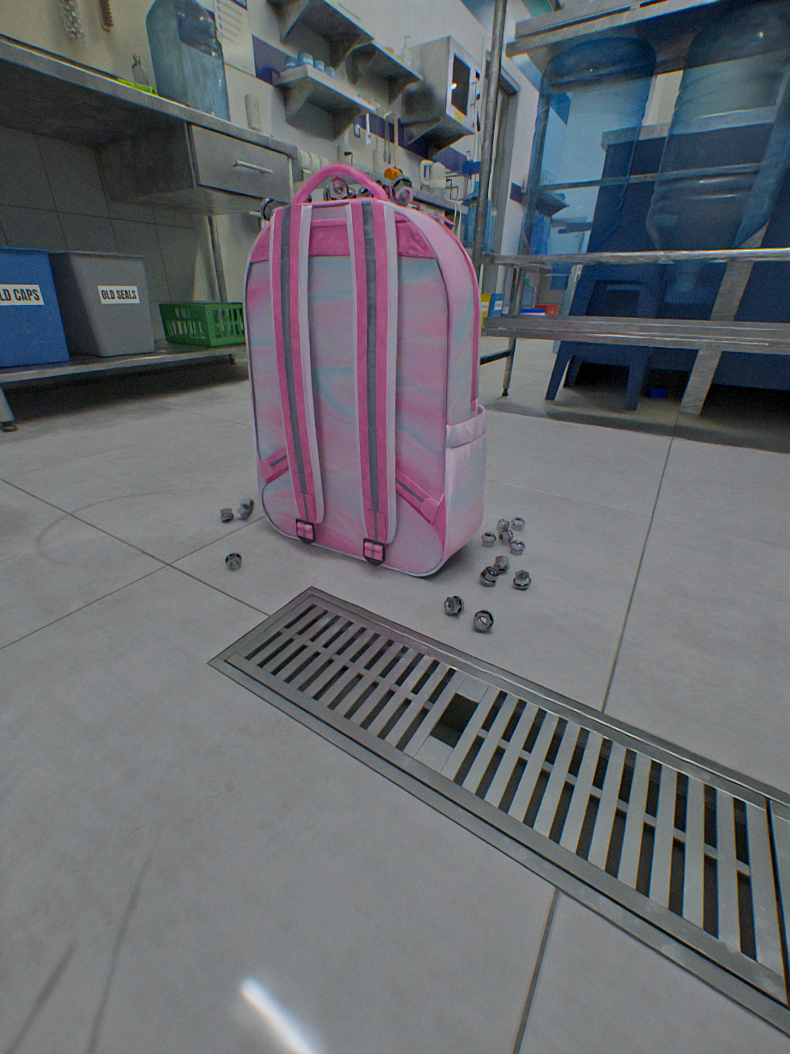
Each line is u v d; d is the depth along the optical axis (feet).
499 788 1.205
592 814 1.467
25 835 1.091
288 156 5.749
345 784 1.211
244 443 3.867
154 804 1.159
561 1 3.965
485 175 3.697
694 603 1.934
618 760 1.280
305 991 0.853
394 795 1.186
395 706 1.439
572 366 6.157
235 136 5.031
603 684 1.529
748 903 1.257
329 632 1.746
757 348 3.357
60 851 1.061
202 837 1.091
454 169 12.413
